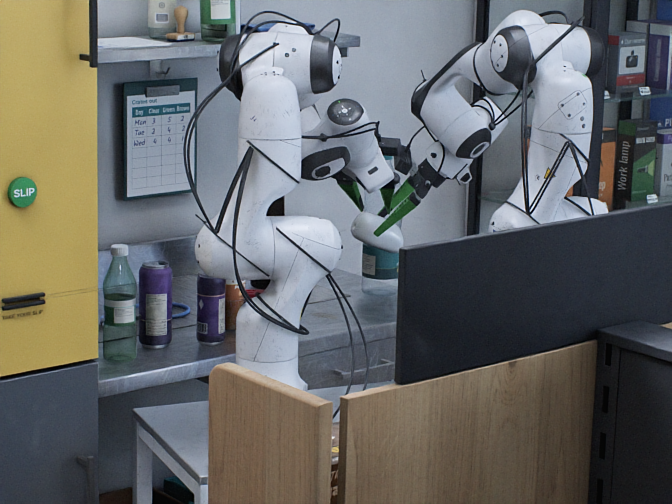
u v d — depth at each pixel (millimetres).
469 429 1656
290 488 1571
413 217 4488
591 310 1743
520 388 1693
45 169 2843
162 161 3905
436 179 3647
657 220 1785
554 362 1719
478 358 1647
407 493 1617
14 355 2872
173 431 3054
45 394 2927
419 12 4365
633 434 1734
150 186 3896
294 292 2978
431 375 1609
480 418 1664
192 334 3514
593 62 3195
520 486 1721
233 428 1628
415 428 1608
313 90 3003
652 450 1718
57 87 2828
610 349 1768
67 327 2930
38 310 2886
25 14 2764
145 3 3825
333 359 3577
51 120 2832
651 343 1703
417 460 1617
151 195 3903
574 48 3171
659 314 1817
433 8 4394
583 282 1727
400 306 1572
